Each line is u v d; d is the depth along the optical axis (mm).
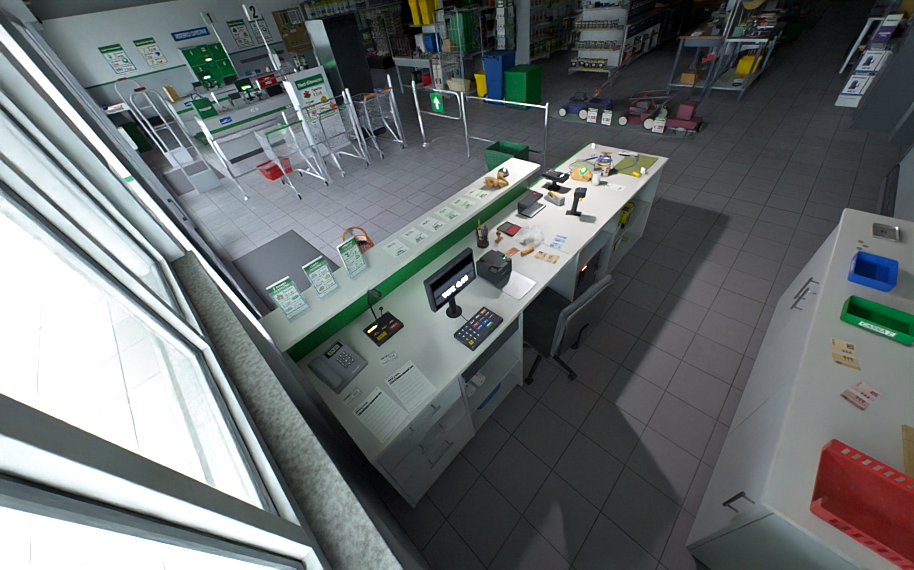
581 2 9986
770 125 4779
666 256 3114
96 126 1688
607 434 2051
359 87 5864
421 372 1523
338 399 1479
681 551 1623
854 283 1580
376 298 1883
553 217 2286
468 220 2207
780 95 5517
